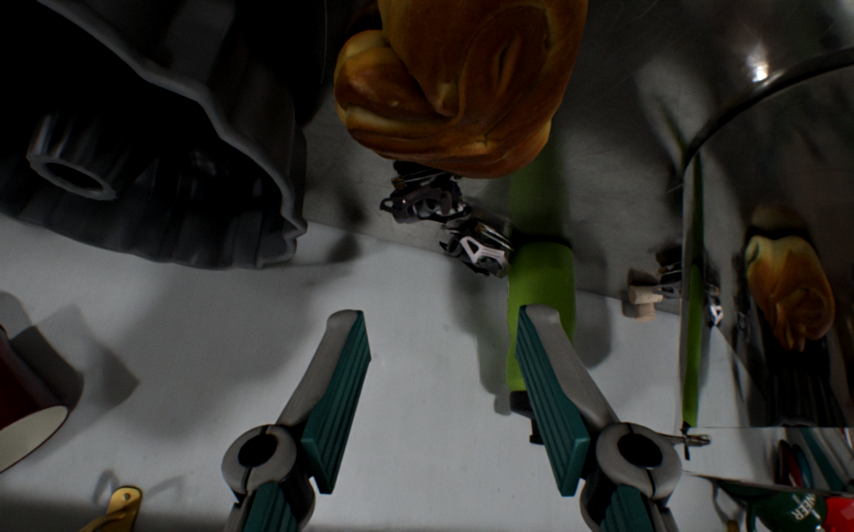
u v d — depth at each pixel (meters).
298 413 0.092
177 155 0.311
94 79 0.184
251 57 0.177
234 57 0.159
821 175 0.154
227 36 0.151
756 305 0.159
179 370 0.319
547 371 0.099
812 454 0.121
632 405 0.454
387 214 0.373
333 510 0.318
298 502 0.086
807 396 0.129
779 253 0.157
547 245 0.372
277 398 0.335
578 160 0.268
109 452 0.283
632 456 0.073
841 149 0.152
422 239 0.414
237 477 0.077
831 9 0.151
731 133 0.206
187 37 0.140
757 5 0.156
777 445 0.132
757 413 0.143
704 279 0.197
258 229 0.305
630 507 0.065
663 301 0.495
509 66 0.157
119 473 0.281
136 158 0.208
